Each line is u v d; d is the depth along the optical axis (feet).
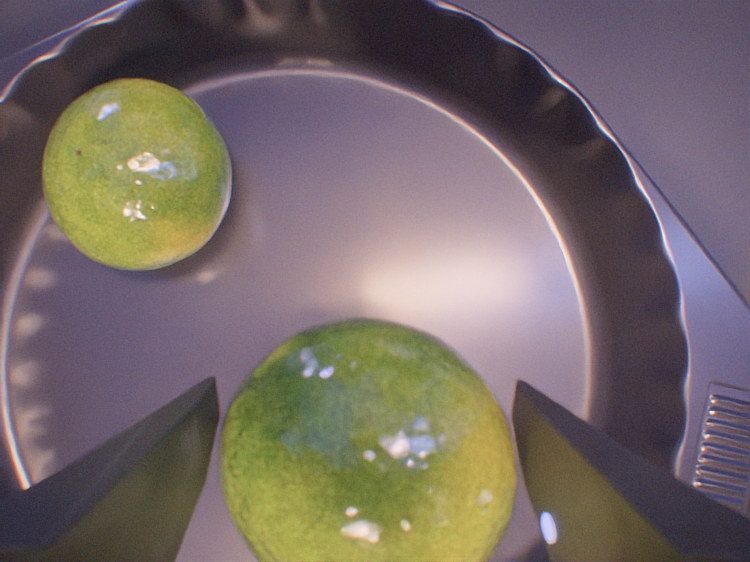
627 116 0.775
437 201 0.751
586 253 0.734
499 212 0.750
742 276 0.760
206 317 0.741
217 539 0.721
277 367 0.367
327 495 0.325
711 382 0.596
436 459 0.328
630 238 0.652
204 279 0.744
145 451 0.300
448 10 0.626
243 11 0.673
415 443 0.327
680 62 0.781
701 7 0.786
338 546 0.330
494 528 0.357
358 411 0.331
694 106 0.776
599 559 0.287
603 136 0.617
